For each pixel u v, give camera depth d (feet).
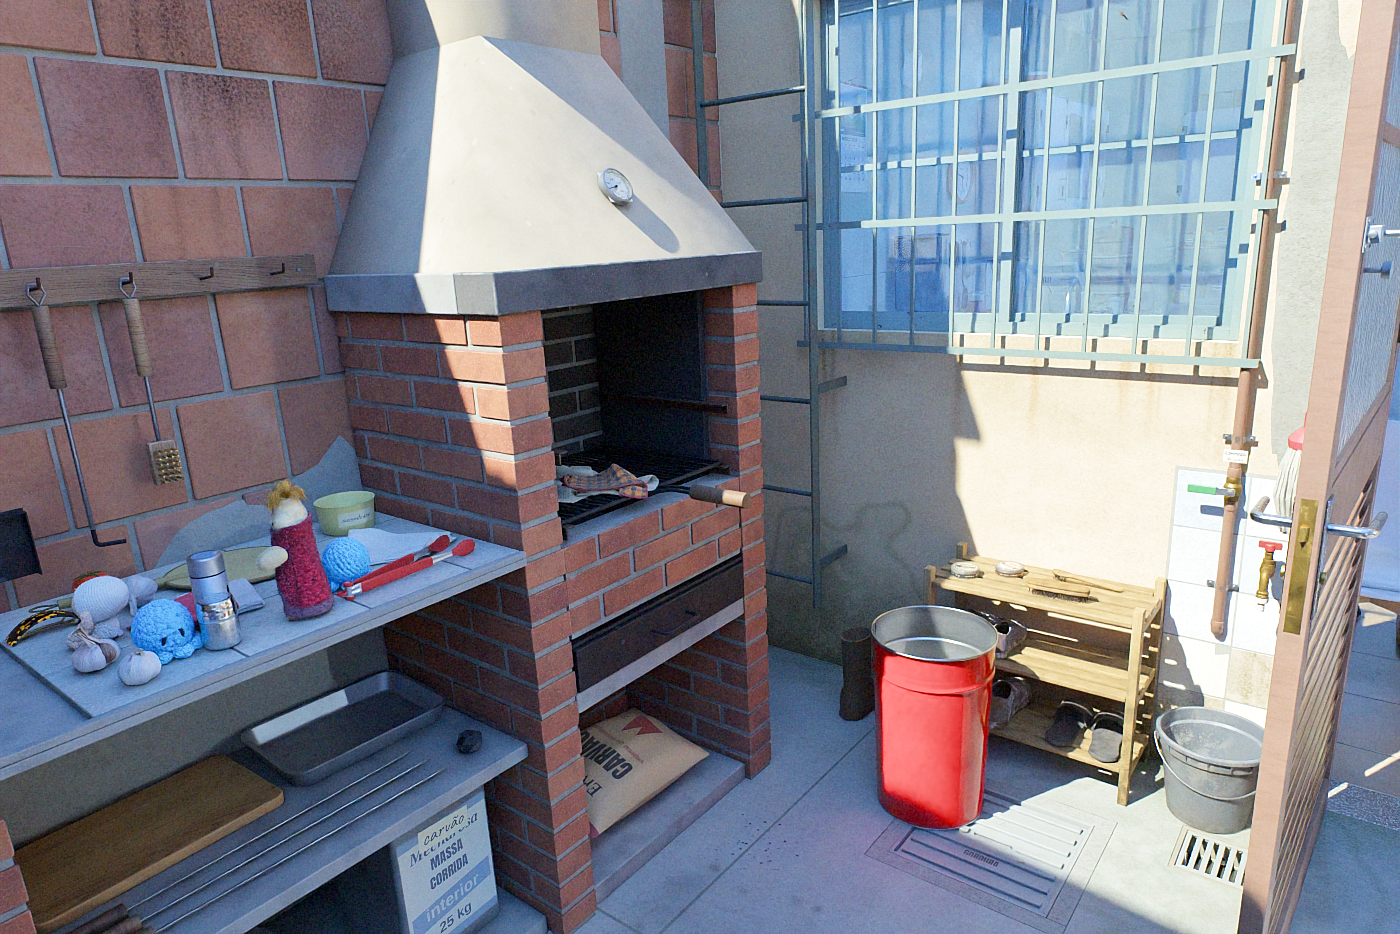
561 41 6.243
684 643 6.926
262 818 5.288
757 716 7.909
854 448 9.202
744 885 6.710
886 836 7.167
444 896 5.883
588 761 7.222
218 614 4.237
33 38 4.706
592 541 5.949
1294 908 6.046
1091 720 7.992
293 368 6.036
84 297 4.963
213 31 5.410
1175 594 7.552
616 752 7.300
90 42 4.905
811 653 10.200
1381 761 7.808
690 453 7.401
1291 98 6.296
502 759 5.778
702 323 7.066
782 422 9.694
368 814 5.275
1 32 4.599
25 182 4.778
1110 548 7.820
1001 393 8.097
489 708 6.131
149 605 4.183
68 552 5.142
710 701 8.075
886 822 7.341
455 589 5.061
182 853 4.944
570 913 6.250
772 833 7.273
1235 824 6.957
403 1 6.095
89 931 4.382
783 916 6.389
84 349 5.069
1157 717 7.893
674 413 7.406
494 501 5.540
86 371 5.090
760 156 9.076
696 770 7.892
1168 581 7.562
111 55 5.004
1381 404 5.737
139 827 5.144
